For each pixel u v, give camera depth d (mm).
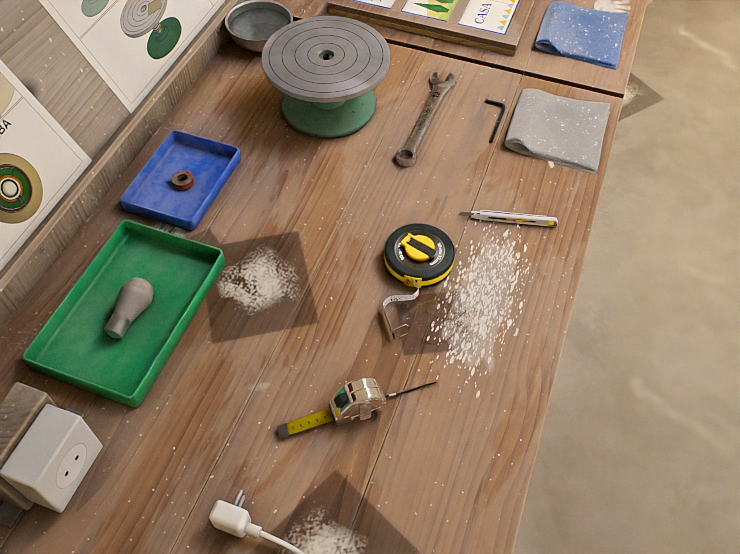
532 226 1055
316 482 829
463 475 835
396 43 1313
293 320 957
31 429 757
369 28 1158
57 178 747
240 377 908
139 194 1082
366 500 818
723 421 1735
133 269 1001
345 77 1087
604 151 1146
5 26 705
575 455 1683
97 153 789
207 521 803
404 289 988
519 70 1264
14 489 768
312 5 1369
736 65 2519
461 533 797
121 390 893
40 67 735
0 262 695
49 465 737
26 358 896
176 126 1173
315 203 1078
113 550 784
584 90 1231
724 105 2397
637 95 2424
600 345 1857
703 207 2134
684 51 2563
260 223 1055
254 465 841
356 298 979
